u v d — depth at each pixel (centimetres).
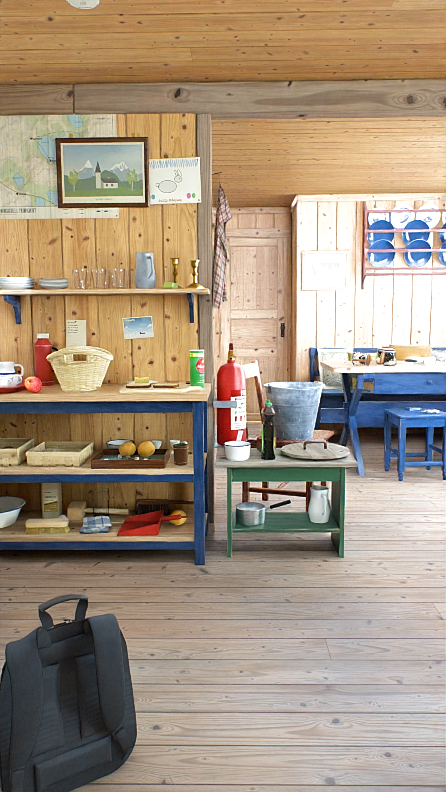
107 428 325.7
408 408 449.7
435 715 179.1
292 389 337.0
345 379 514.2
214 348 665.2
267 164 467.6
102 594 259.2
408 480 436.0
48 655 145.2
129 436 326.2
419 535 326.4
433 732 171.8
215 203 625.2
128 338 319.4
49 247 314.4
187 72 291.3
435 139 404.6
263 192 572.5
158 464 285.6
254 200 610.7
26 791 145.0
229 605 248.5
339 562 291.2
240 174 499.7
